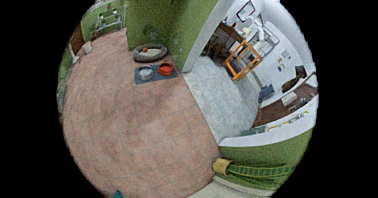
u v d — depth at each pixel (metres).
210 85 1.004
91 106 0.316
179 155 0.496
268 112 0.896
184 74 0.914
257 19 0.893
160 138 0.516
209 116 0.770
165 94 0.709
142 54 0.762
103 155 0.204
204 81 0.994
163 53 0.846
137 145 0.416
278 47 0.804
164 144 0.504
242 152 0.388
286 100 0.482
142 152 0.404
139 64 0.747
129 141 0.402
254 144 0.312
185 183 0.356
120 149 0.331
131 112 0.514
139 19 0.459
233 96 1.116
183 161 0.477
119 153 0.308
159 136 0.521
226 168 0.388
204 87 0.941
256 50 0.795
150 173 0.329
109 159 0.221
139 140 0.443
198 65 1.122
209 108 0.818
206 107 0.809
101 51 0.558
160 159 0.429
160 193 0.222
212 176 0.446
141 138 0.457
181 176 0.392
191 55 0.709
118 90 0.531
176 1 0.407
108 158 0.221
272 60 1.240
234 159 0.460
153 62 0.834
